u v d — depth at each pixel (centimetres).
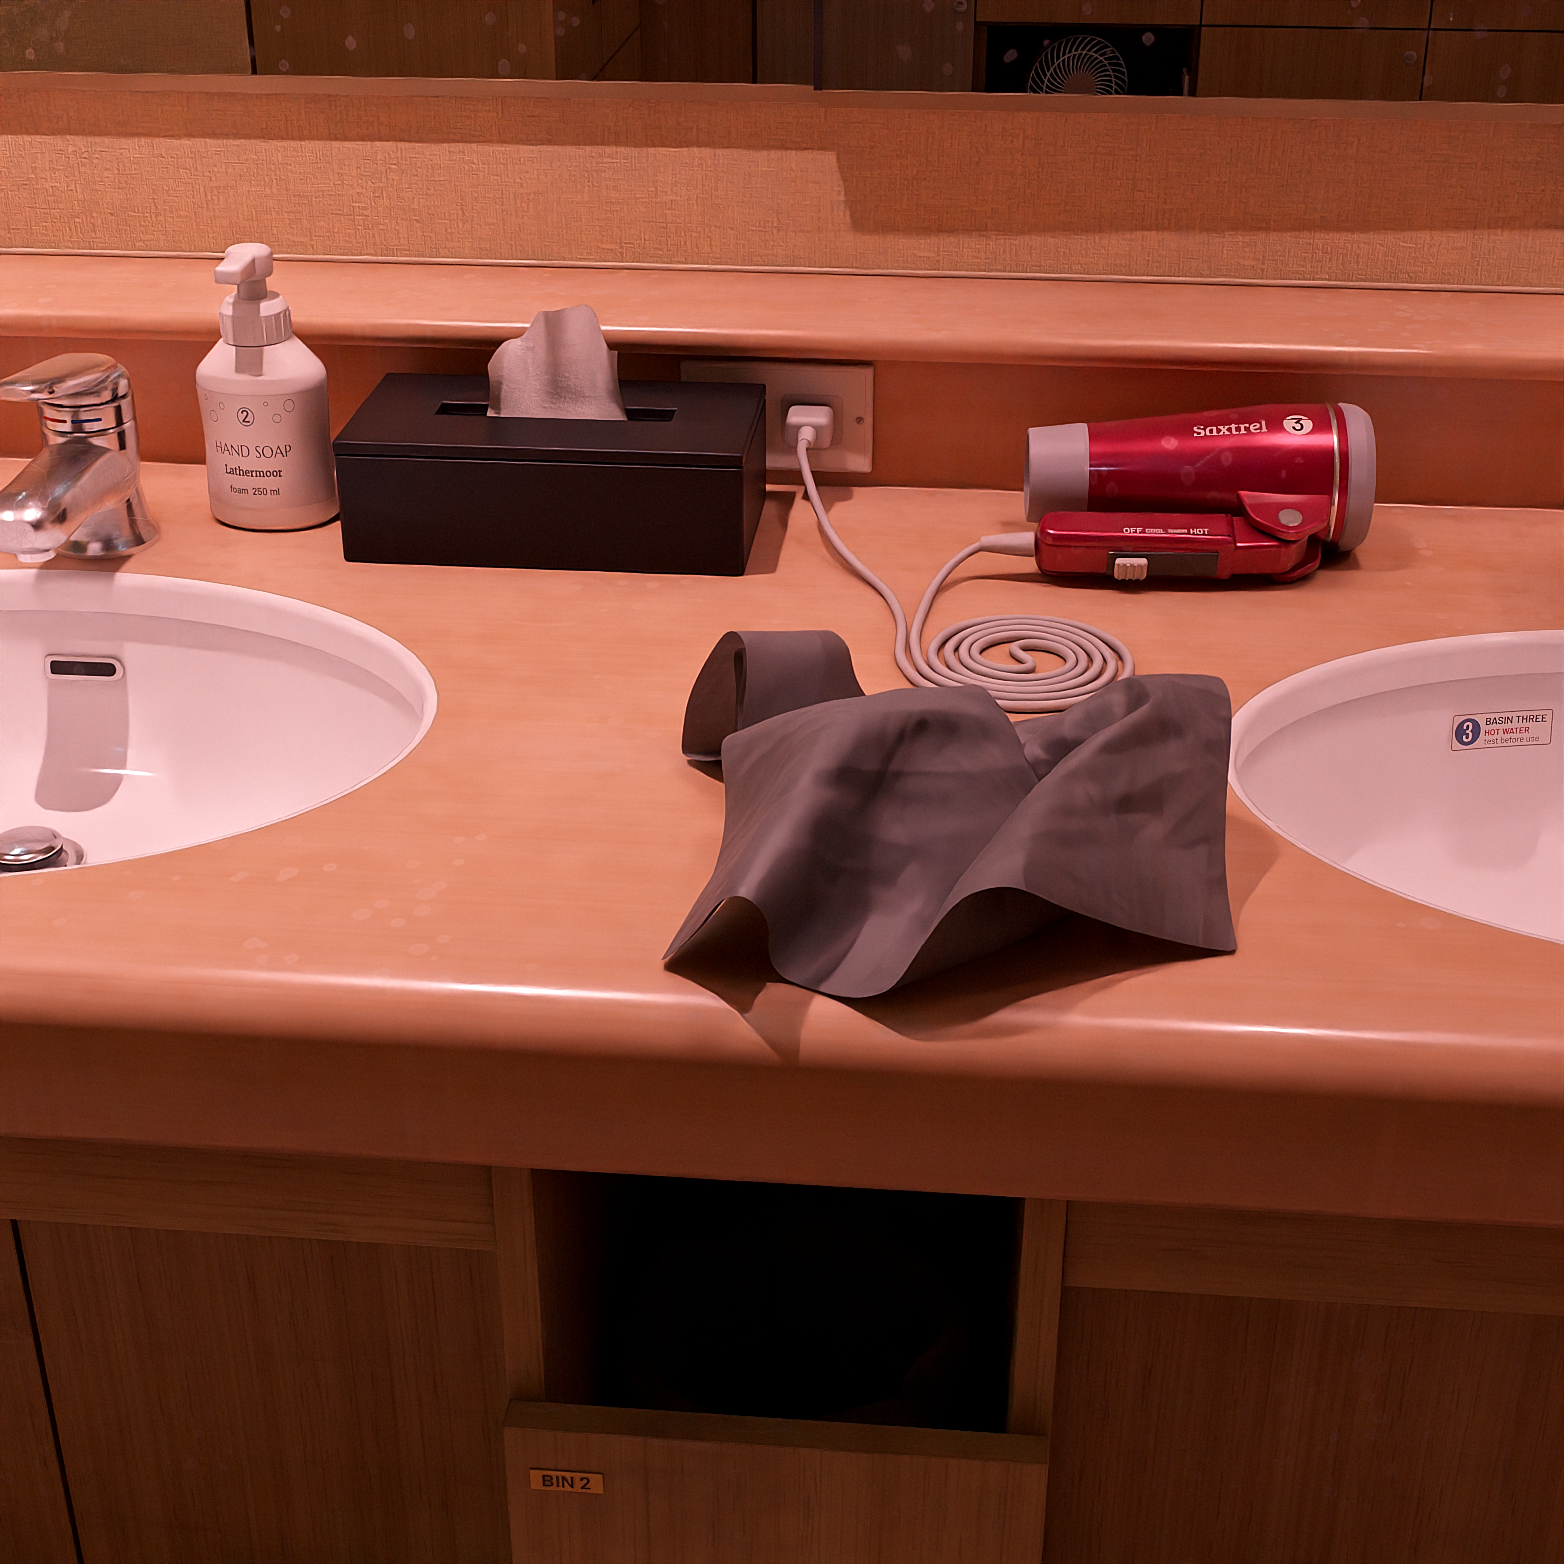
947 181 149.2
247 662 134.5
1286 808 124.3
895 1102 95.2
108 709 137.7
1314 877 104.0
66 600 135.5
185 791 135.6
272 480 138.9
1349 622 128.7
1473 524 141.7
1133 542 131.1
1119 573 131.5
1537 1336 123.9
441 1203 103.8
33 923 100.5
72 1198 105.7
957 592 132.4
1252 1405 127.9
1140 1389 128.2
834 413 144.9
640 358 145.2
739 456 131.0
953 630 126.7
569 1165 98.4
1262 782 122.2
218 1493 138.7
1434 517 142.7
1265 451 132.7
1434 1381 125.9
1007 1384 117.6
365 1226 104.8
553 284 150.3
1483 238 147.6
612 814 109.2
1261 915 101.1
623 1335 125.4
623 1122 97.0
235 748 135.8
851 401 144.4
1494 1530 130.5
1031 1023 94.4
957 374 143.7
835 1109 95.7
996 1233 146.6
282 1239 129.1
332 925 100.4
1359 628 128.0
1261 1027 93.8
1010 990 95.8
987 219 150.1
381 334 144.0
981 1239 147.0
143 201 154.9
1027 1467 104.3
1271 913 101.2
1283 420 133.5
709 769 113.2
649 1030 95.3
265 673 134.1
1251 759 121.0
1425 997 95.3
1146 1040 93.8
